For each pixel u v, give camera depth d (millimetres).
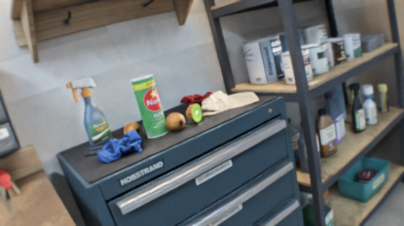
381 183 1645
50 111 1043
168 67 1295
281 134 1028
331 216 1403
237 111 972
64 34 1031
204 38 1385
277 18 1645
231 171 914
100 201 699
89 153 899
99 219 701
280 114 1024
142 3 1186
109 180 708
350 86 1488
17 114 979
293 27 1032
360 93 2224
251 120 947
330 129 1363
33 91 1004
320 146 1376
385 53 1479
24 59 977
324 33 1520
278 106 1012
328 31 1931
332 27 1888
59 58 1046
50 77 1033
